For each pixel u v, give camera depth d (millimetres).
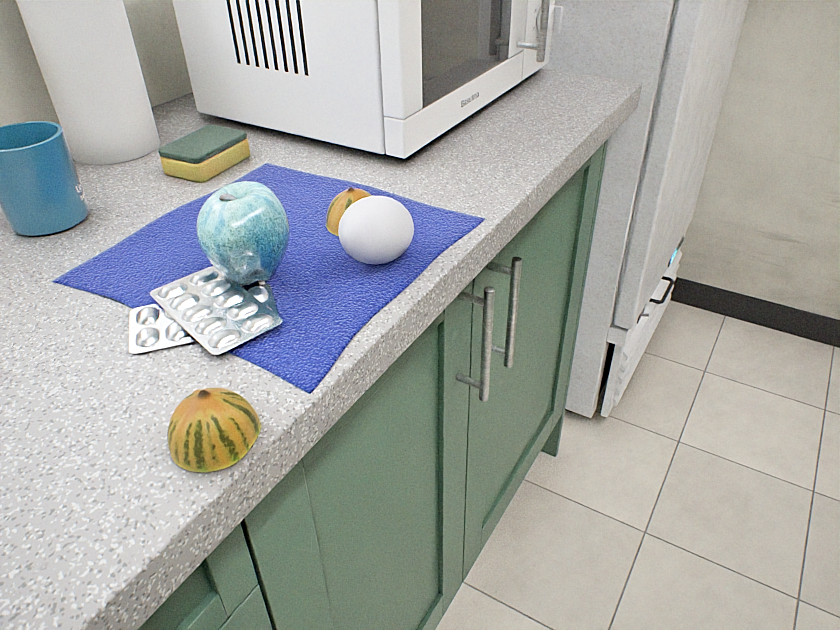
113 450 434
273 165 804
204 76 885
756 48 1632
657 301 1648
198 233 549
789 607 1277
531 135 874
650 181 1251
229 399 426
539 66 1062
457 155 824
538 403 1297
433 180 765
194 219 694
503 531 1426
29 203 644
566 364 1380
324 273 604
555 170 793
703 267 2006
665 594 1303
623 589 1313
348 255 630
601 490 1511
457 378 820
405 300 569
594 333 1508
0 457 430
